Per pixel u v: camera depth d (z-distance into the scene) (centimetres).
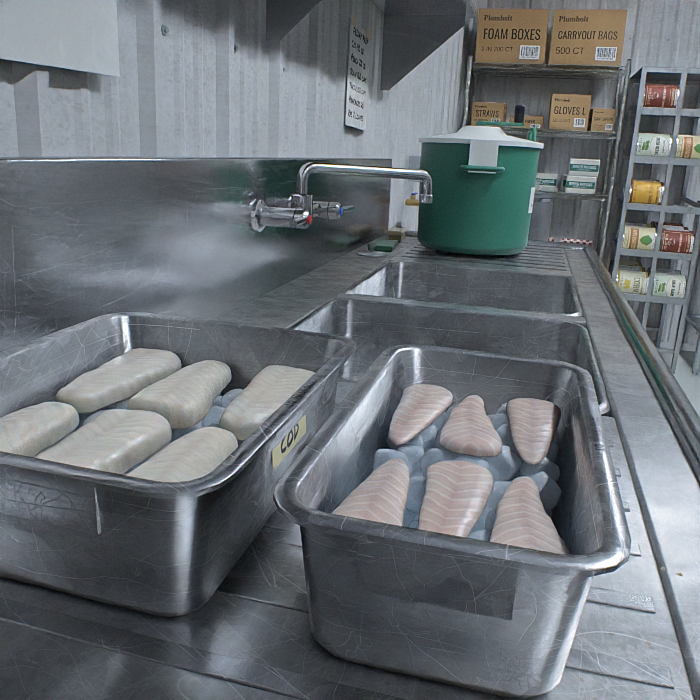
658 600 42.3
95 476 34.4
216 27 104.6
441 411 53.8
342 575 33.2
